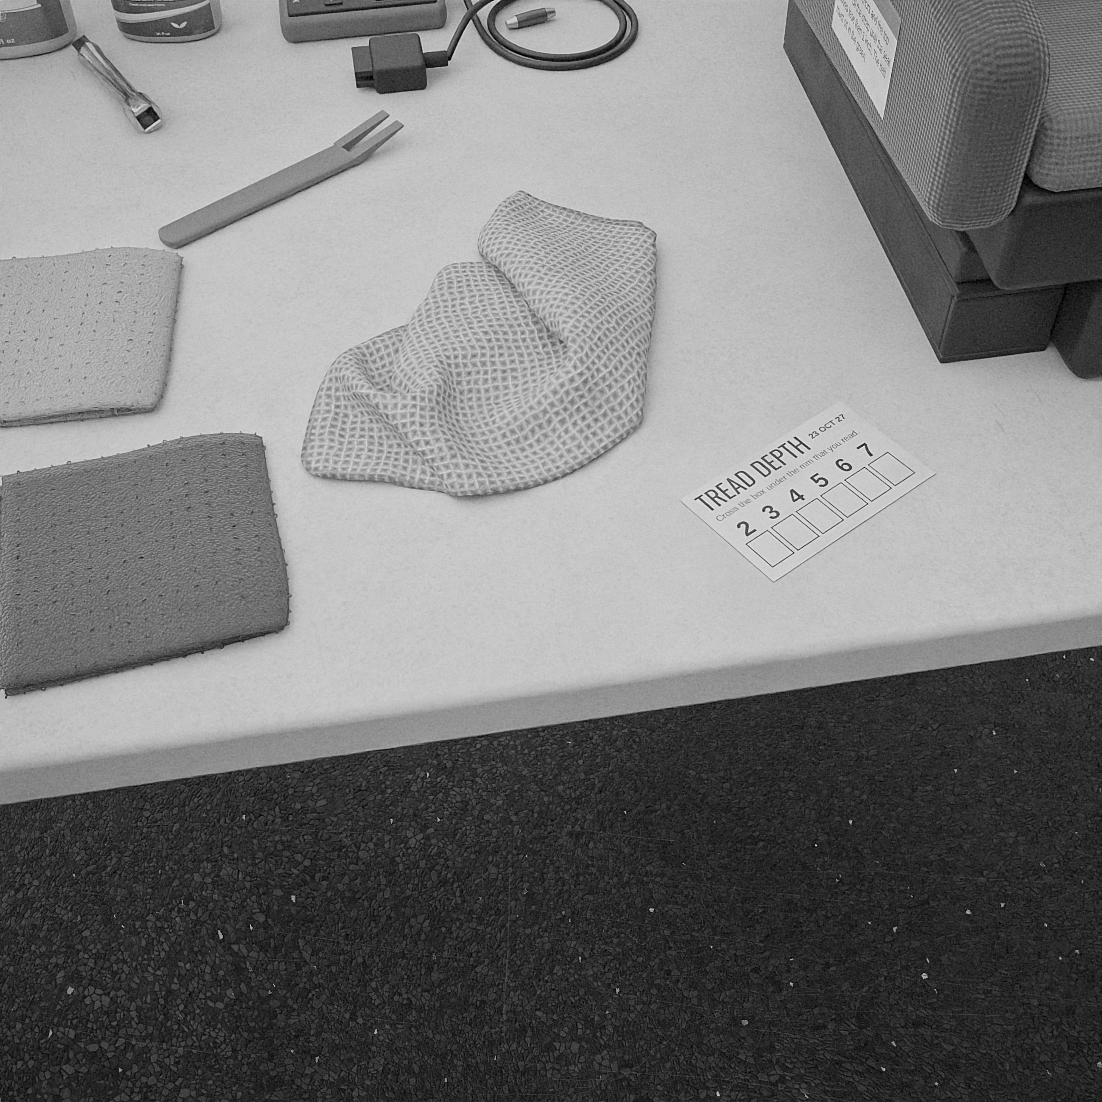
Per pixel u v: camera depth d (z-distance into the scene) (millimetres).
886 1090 1321
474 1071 1338
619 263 910
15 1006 1385
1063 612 749
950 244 827
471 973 1400
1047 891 1446
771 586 760
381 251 948
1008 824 1496
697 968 1399
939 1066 1334
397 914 1441
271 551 769
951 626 744
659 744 1566
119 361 861
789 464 816
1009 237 761
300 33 1106
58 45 1109
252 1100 1323
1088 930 1419
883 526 786
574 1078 1332
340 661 733
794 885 1455
